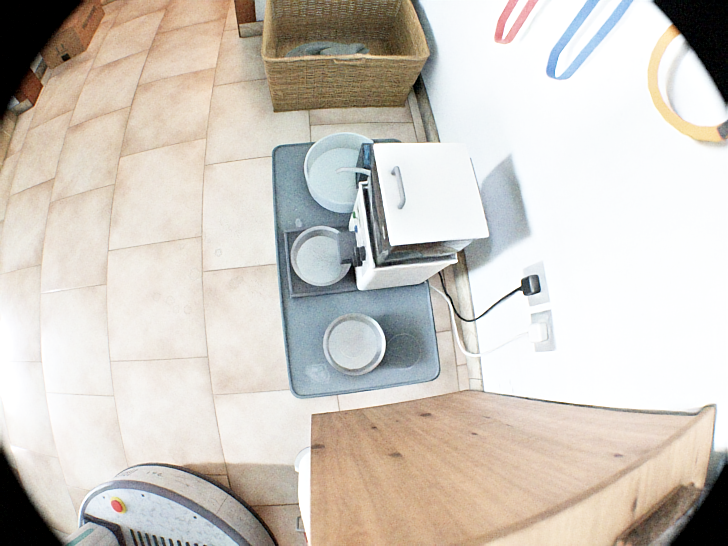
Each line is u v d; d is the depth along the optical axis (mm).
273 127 1055
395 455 471
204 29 1108
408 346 983
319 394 925
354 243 883
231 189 1001
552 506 223
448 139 973
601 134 415
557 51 386
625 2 222
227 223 981
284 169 1029
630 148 365
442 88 945
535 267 653
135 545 548
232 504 724
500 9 559
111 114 990
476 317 910
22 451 707
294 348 942
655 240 351
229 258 965
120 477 622
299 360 938
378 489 349
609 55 341
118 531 543
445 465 395
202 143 1015
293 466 885
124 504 572
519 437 440
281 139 1050
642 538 167
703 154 241
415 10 1002
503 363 807
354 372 908
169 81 1042
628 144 366
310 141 1062
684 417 274
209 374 901
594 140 434
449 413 702
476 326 941
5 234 840
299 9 985
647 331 376
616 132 383
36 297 837
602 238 459
